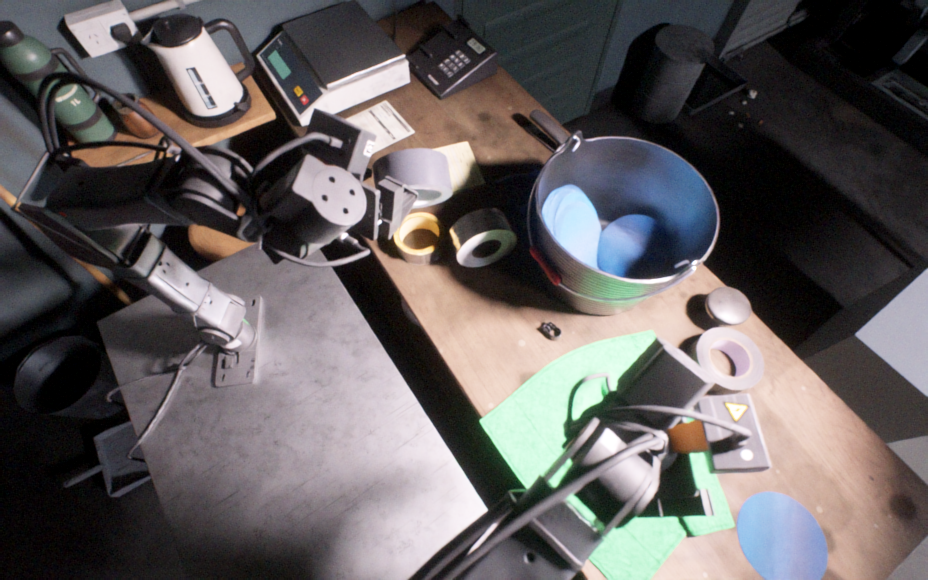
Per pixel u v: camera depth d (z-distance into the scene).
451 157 1.161
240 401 0.863
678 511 0.458
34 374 1.669
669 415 0.372
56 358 1.723
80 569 1.569
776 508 0.806
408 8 1.505
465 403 1.379
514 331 0.958
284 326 0.933
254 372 0.879
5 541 1.606
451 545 0.328
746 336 0.902
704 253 0.799
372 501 0.786
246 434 0.835
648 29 2.307
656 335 0.956
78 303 1.681
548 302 0.989
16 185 1.267
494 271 1.024
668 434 0.448
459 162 1.154
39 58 0.987
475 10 1.656
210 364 0.896
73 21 1.039
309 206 0.417
